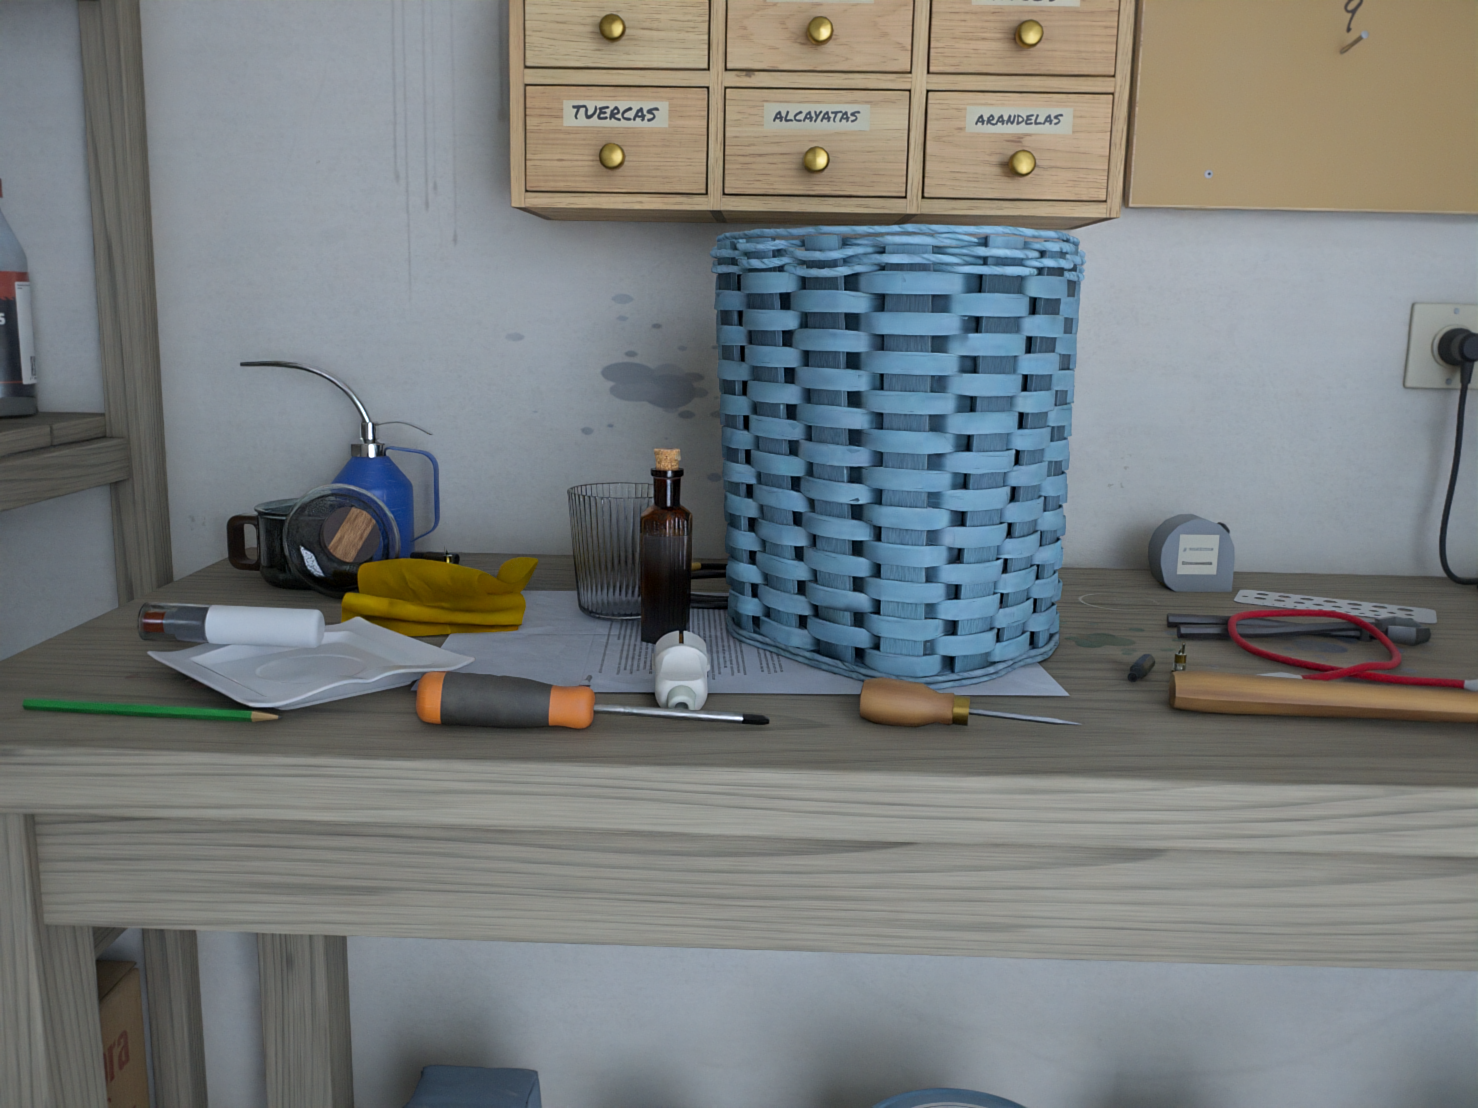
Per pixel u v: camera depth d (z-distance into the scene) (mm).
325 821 714
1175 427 1262
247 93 1231
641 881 757
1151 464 1269
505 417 1281
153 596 1077
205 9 1218
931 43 1040
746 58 1046
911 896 753
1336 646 980
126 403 1248
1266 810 695
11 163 1250
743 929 761
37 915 767
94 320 1276
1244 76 1171
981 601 846
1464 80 1166
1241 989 1369
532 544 1304
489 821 710
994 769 708
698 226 1241
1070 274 855
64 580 1326
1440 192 1184
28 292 1200
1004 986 1376
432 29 1215
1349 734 778
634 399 1273
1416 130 1175
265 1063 1306
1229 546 1168
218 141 1240
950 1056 1394
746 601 948
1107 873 747
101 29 1184
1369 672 887
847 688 848
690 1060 1404
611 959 1385
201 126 1238
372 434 1236
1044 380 848
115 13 1181
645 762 709
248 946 1396
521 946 1386
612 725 770
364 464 1227
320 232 1253
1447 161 1179
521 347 1267
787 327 855
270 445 1293
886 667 846
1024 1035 1386
